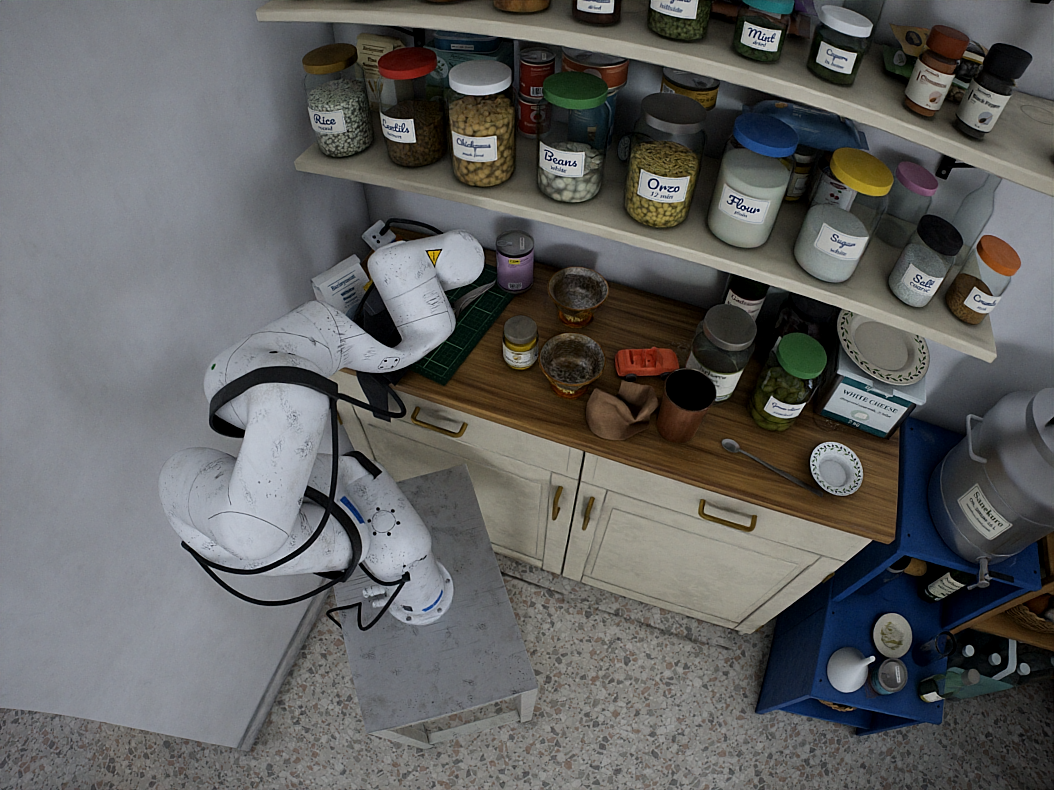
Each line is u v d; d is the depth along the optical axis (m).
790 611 1.557
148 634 0.953
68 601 0.747
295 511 0.550
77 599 0.766
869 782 1.338
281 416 0.520
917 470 1.111
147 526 0.909
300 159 0.929
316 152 0.940
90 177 0.626
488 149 0.811
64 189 0.594
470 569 1.066
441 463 1.357
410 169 0.903
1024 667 1.208
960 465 0.965
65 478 0.712
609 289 1.224
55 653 0.731
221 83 0.784
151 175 0.725
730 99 0.847
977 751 1.357
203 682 1.160
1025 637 1.178
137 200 0.716
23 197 0.543
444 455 1.318
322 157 0.930
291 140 0.996
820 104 0.568
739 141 0.693
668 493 1.093
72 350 0.680
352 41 0.989
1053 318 0.857
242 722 1.365
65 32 0.521
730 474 0.983
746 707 1.504
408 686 0.941
